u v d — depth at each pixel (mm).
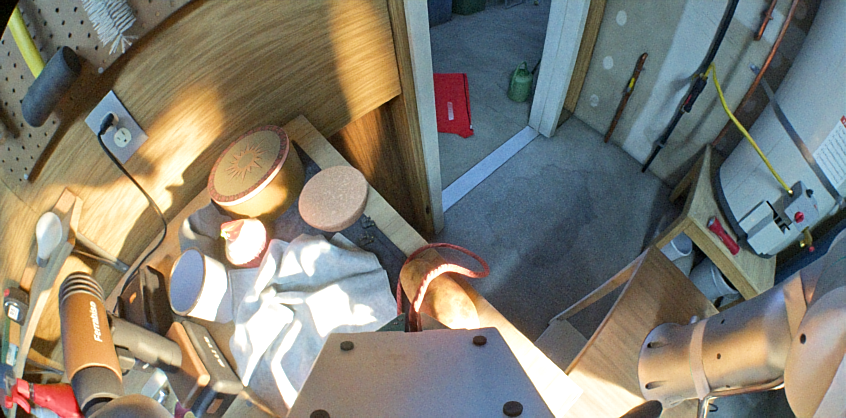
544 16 2787
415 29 538
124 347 142
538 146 1628
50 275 128
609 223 1345
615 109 1470
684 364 266
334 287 297
